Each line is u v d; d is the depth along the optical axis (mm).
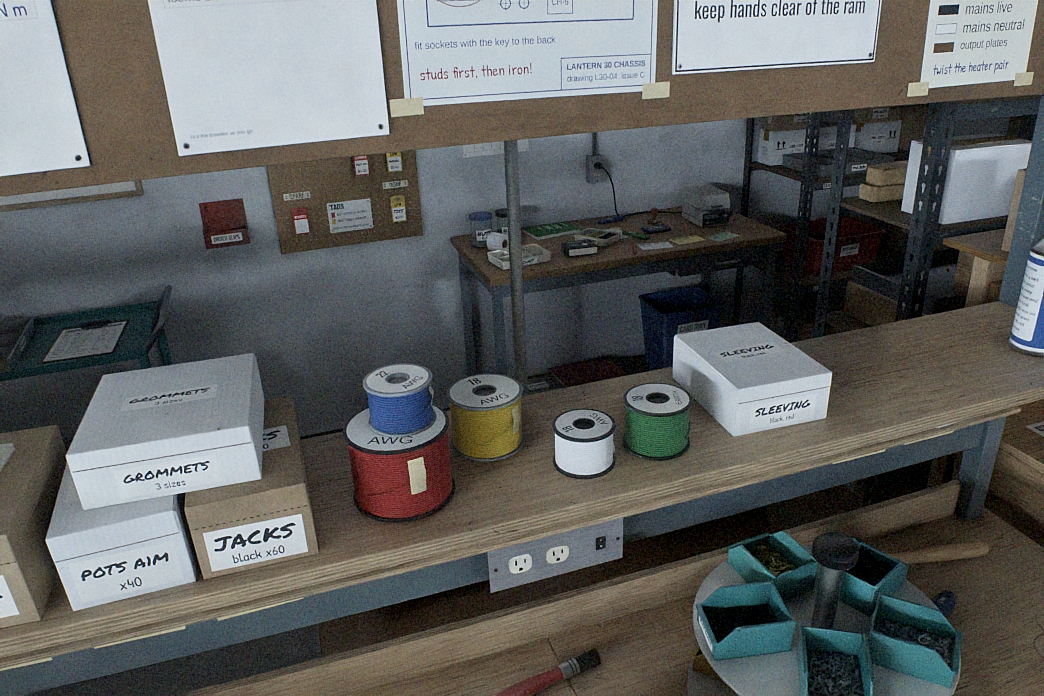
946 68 1052
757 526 1704
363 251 3167
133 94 747
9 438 794
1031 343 1091
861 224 3636
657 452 893
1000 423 1357
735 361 972
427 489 808
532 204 3330
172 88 752
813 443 913
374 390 786
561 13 853
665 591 1269
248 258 3025
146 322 2785
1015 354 1104
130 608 701
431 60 828
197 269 2977
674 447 894
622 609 1252
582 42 874
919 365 1085
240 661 2360
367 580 973
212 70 758
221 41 751
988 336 1163
